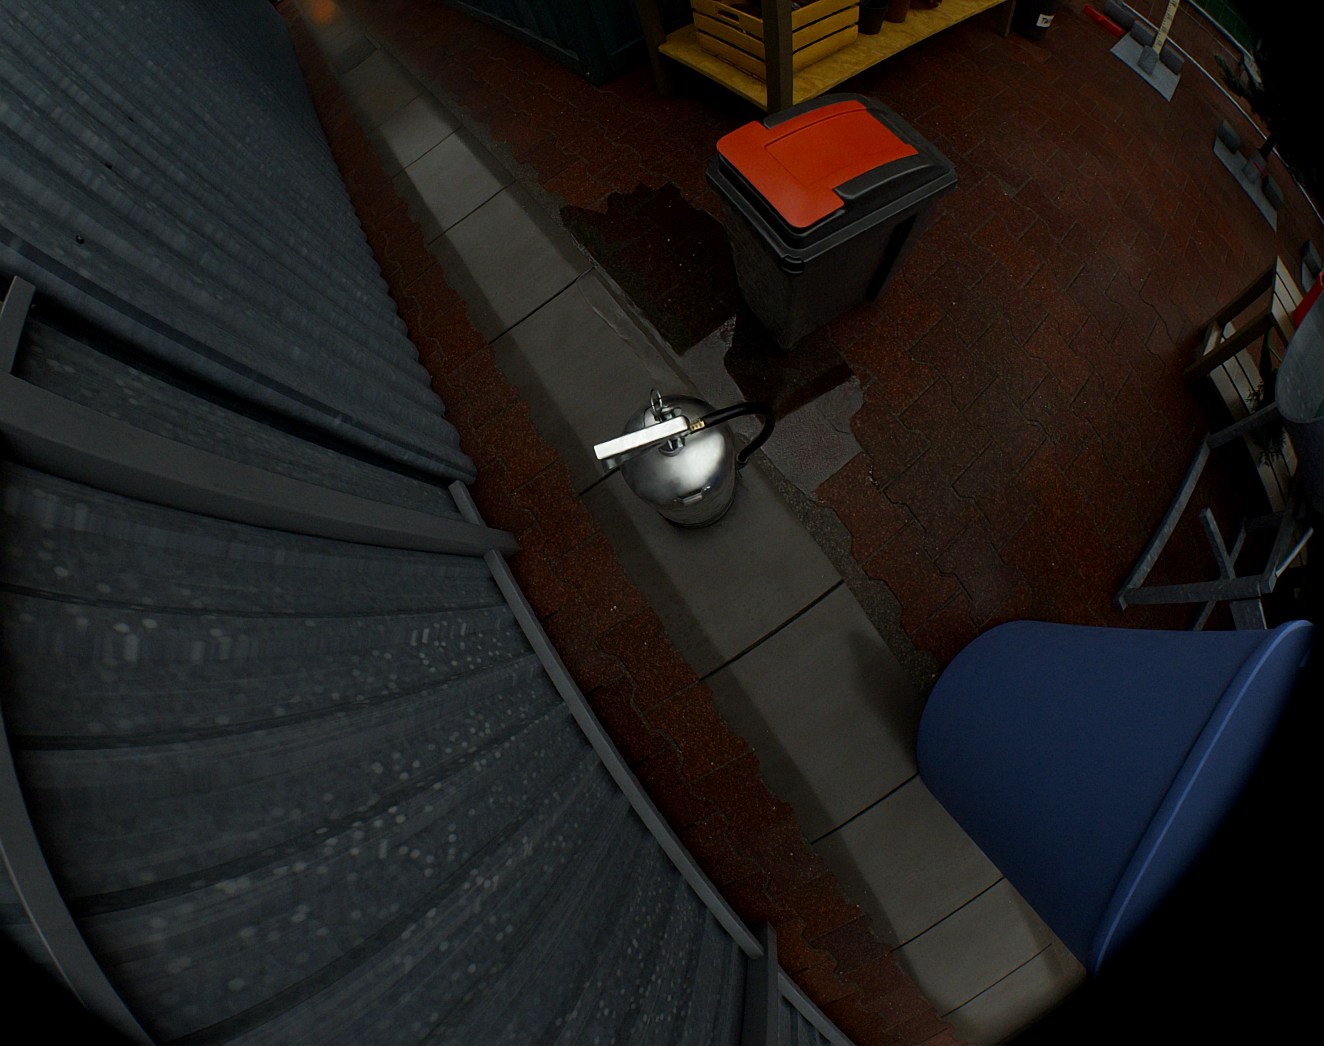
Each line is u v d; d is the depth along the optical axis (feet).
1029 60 3.538
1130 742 0.606
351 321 3.472
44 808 0.327
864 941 1.678
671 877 2.085
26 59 0.940
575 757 2.448
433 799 1.367
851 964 1.594
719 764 2.713
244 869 0.637
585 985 0.964
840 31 3.318
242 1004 0.292
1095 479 2.342
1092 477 2.359
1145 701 0.664
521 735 2.145
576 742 2.598
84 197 1.242
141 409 1.361
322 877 0.789
